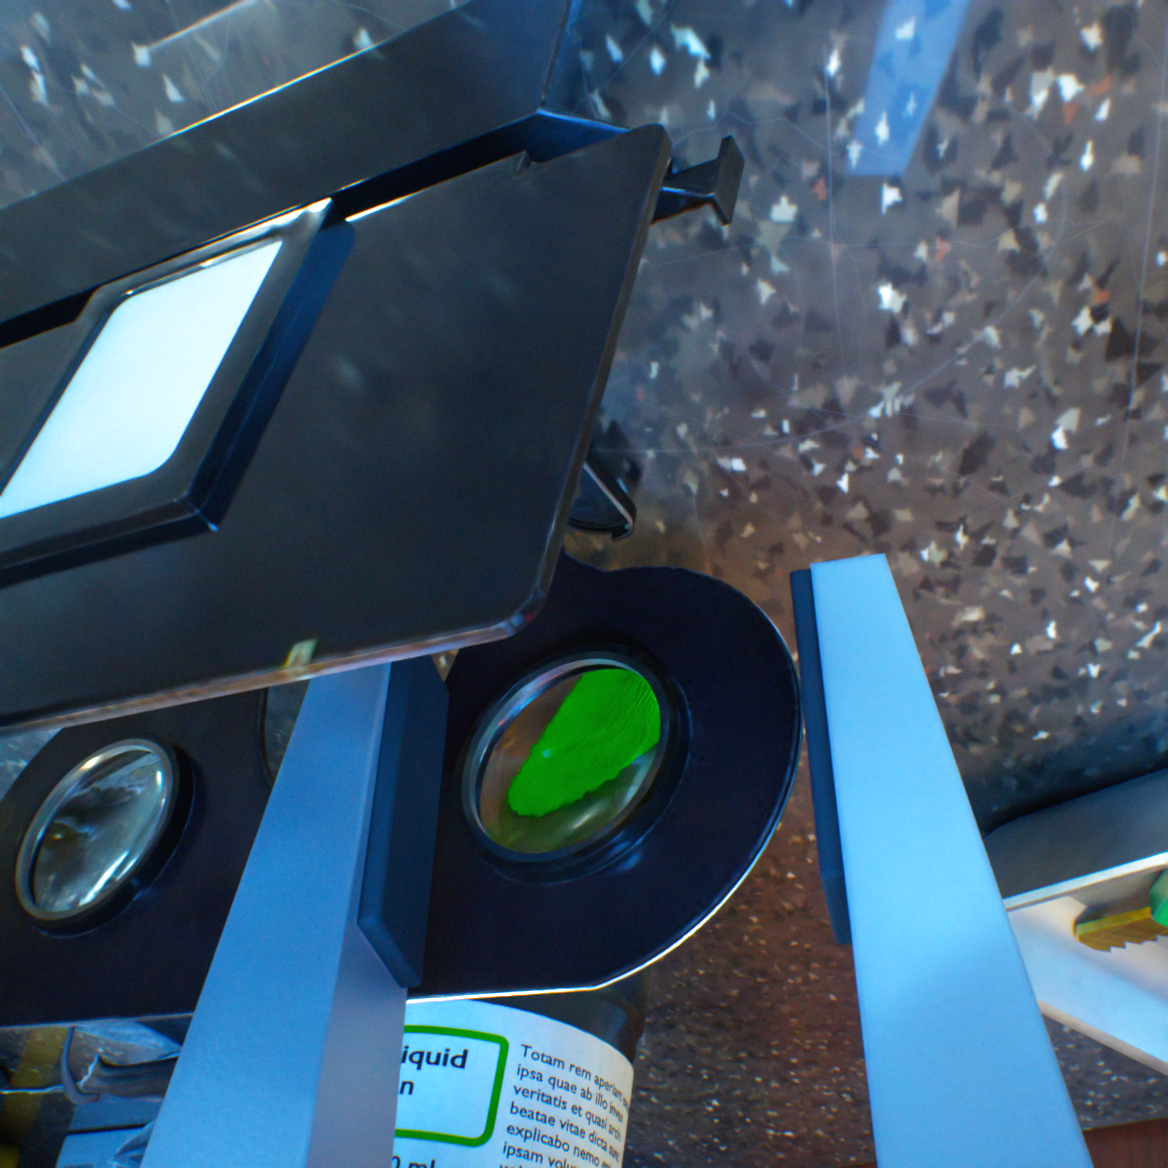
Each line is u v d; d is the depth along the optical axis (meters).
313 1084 0.112
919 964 0.108
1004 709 0.203
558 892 0.139
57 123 0.144
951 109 0.129
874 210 0.138
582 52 0.129
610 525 0.178
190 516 0.095
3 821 0.189
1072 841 0.207
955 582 0.182
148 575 0.093
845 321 0.150
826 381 0.157
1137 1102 0.317
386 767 0.134
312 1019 0.116
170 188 0.136
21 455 0.111
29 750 0.257
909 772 0.120
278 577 0.085
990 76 0.126
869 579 0.135
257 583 0.086
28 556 0.102
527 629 0.161
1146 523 0.168
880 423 0.161
